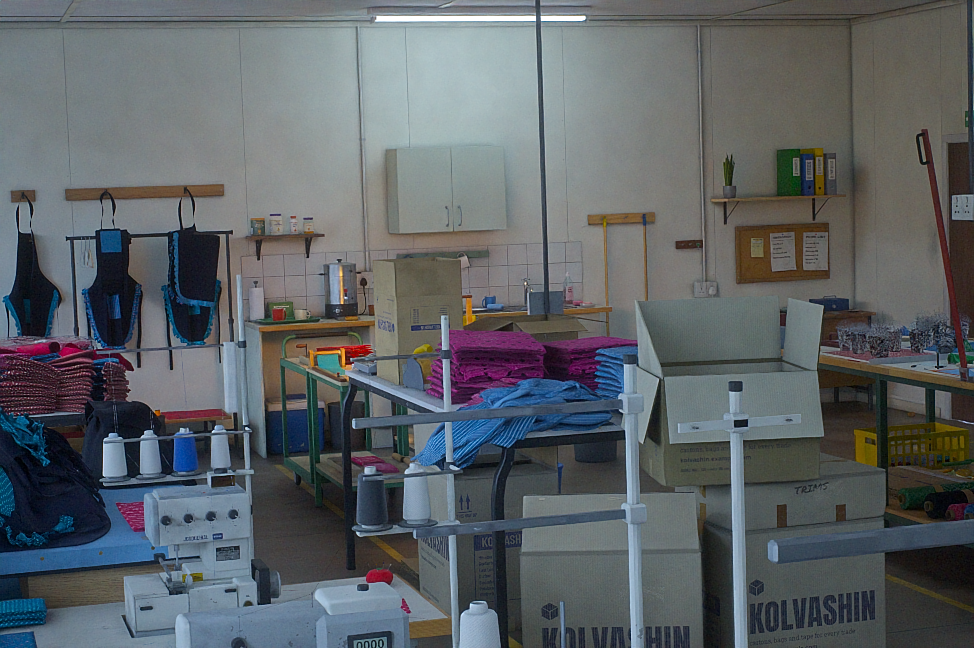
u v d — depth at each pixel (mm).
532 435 6010
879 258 13402
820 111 13593
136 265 12068
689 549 5458
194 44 12090
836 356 8616
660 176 13218
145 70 12000
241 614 3075
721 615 5795
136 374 12117
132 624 4229
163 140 12069
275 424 12001
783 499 5737
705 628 5925
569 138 12975
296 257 12397
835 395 13722
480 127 12759
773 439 5667
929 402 9570
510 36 12784
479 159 12456
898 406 13233
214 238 11945
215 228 12218
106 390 7555
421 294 7537
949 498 7881
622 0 11640
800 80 13523
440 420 2119
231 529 4289
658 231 13243
